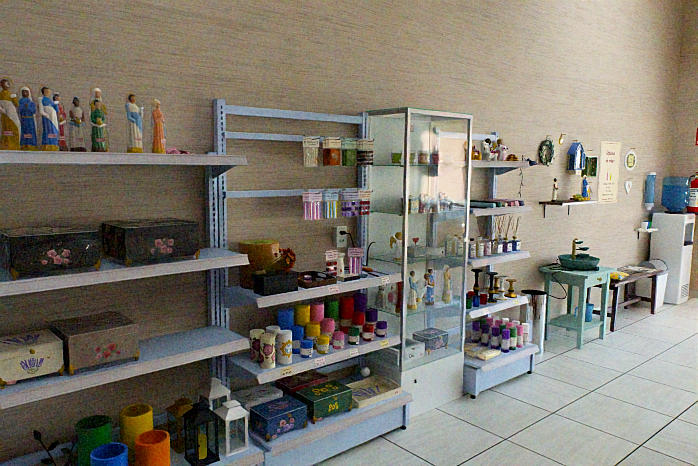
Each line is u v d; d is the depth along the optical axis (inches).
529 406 133.10
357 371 130.71
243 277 102.92
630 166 220.66
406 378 123.69
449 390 134.60
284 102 111.56
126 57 90.69
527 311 168.68
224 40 101.72
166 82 95.43
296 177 115.30
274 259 103.38
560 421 125.42
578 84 188.22
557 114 181.16
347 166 124.15
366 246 128.58
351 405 109.73
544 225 182.61
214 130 101.40
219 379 105.66
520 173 169.85
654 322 206.41
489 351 142.53
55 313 87.41
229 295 103.33
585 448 113.49
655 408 132.70
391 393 116.73
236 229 107.20
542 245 183.02
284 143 112.52
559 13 175.95
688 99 242.47
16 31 80.30
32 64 82.02
